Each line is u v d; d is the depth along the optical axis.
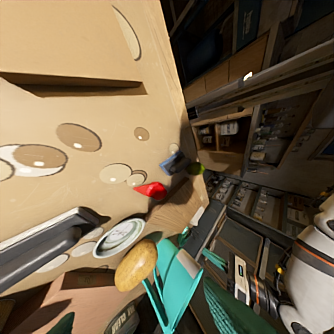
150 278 0.331
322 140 1.010
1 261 0.087
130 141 0.153
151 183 0.202
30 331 0.112
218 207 1.404
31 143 0.090
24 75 0.072
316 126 0.221
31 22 0.067
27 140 0.088
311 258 0.201
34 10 0.067
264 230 1.153
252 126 0.904
